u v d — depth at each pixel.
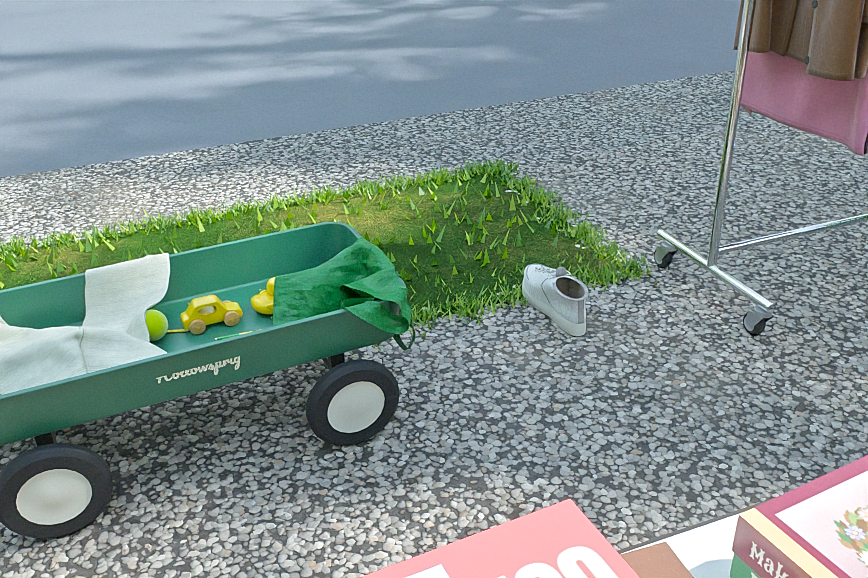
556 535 0.354
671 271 2.415
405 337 2.152
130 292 1.854
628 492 1.646
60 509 1.553
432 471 1.713
